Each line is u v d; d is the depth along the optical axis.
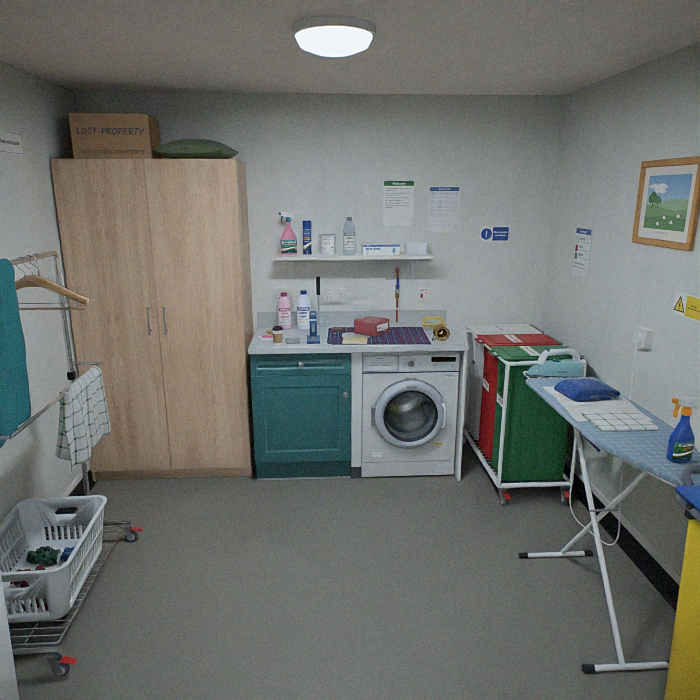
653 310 2.738
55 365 3.212
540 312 4.065
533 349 3.355
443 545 3.030
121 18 2.048
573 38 2.326
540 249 3.947
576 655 2.310
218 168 3.221
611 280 3.121
